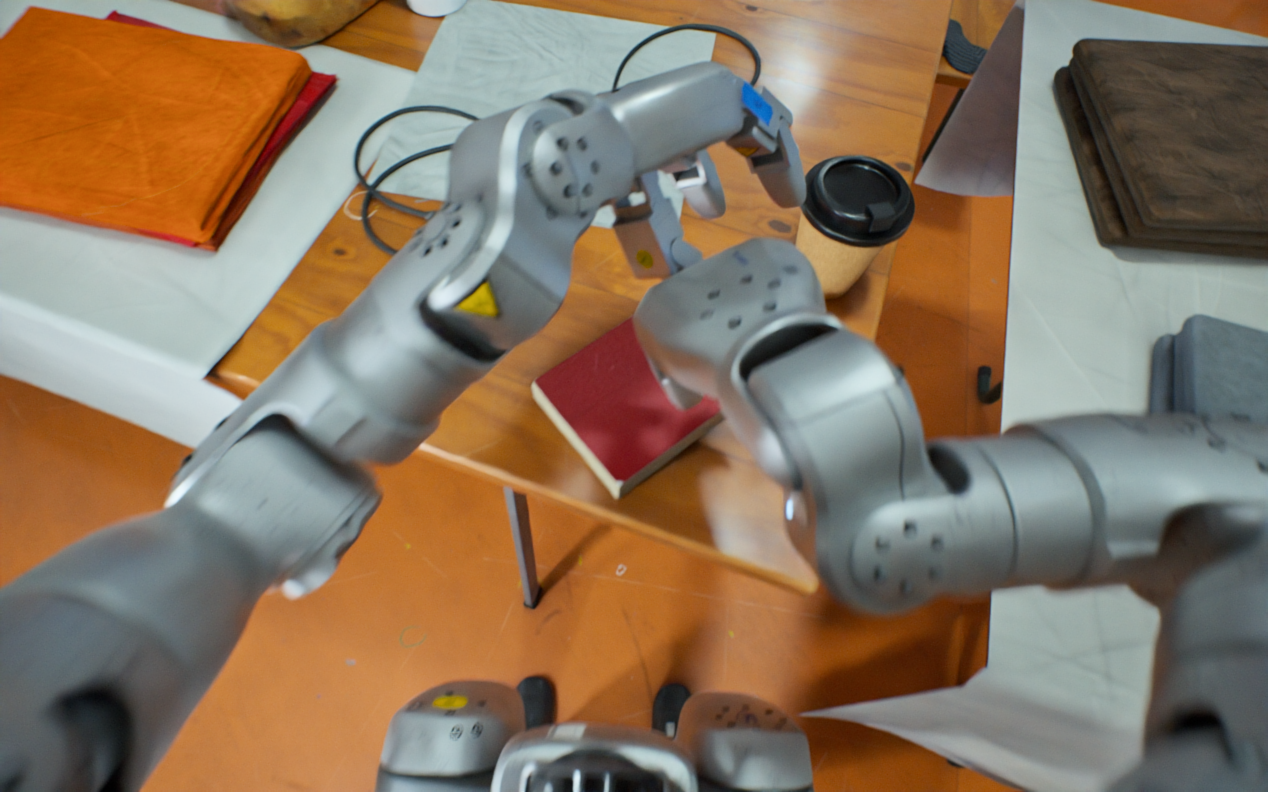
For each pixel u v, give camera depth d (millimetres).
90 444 1316
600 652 1175
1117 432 253
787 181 395
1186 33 792
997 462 246
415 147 669
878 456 226
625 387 527
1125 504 234
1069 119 702
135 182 579
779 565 494
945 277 1574
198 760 1080
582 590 1222
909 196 515
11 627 169
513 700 584
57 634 172
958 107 994
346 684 1138
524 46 744
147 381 653
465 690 558
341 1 727
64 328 553
